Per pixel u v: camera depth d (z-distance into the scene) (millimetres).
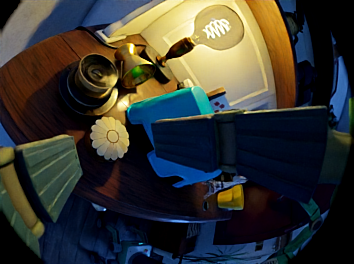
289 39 105
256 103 389
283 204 454
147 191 152
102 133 106
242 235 518
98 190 100
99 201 98
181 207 193
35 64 67
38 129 67
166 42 318
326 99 131
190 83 371
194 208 224
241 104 413
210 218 274
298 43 155
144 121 164
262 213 554
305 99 199
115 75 123
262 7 114
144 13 174
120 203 115
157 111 155
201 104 147
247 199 758
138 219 986
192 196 235
